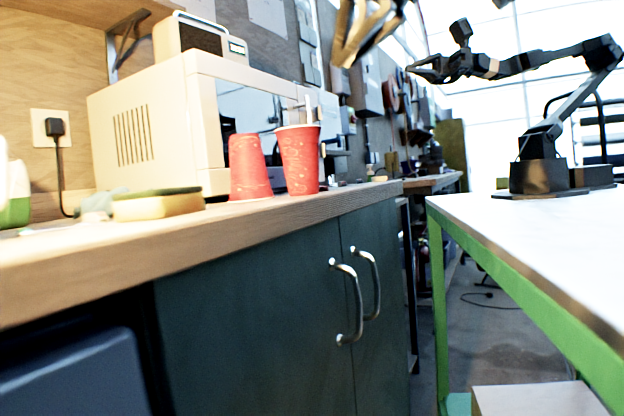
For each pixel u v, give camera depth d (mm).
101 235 252
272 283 423
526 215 516
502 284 361
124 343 261
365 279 696
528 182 733
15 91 673
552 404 790
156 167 663
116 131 718
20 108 682
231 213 336
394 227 899
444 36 7529
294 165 556
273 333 419
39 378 206
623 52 709
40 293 189
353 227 658
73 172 779
